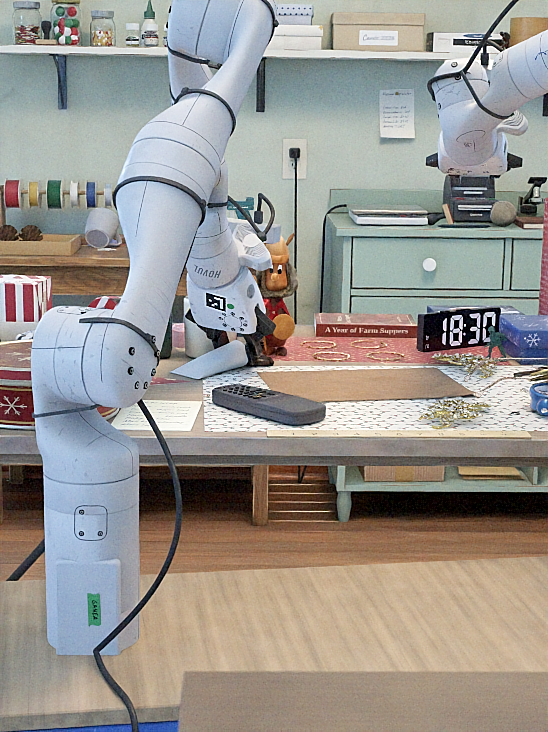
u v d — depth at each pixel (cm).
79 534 122.5
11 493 372.1
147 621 133.1
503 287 338.6
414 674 44.5
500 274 337.5
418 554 328.1
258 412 162.9
